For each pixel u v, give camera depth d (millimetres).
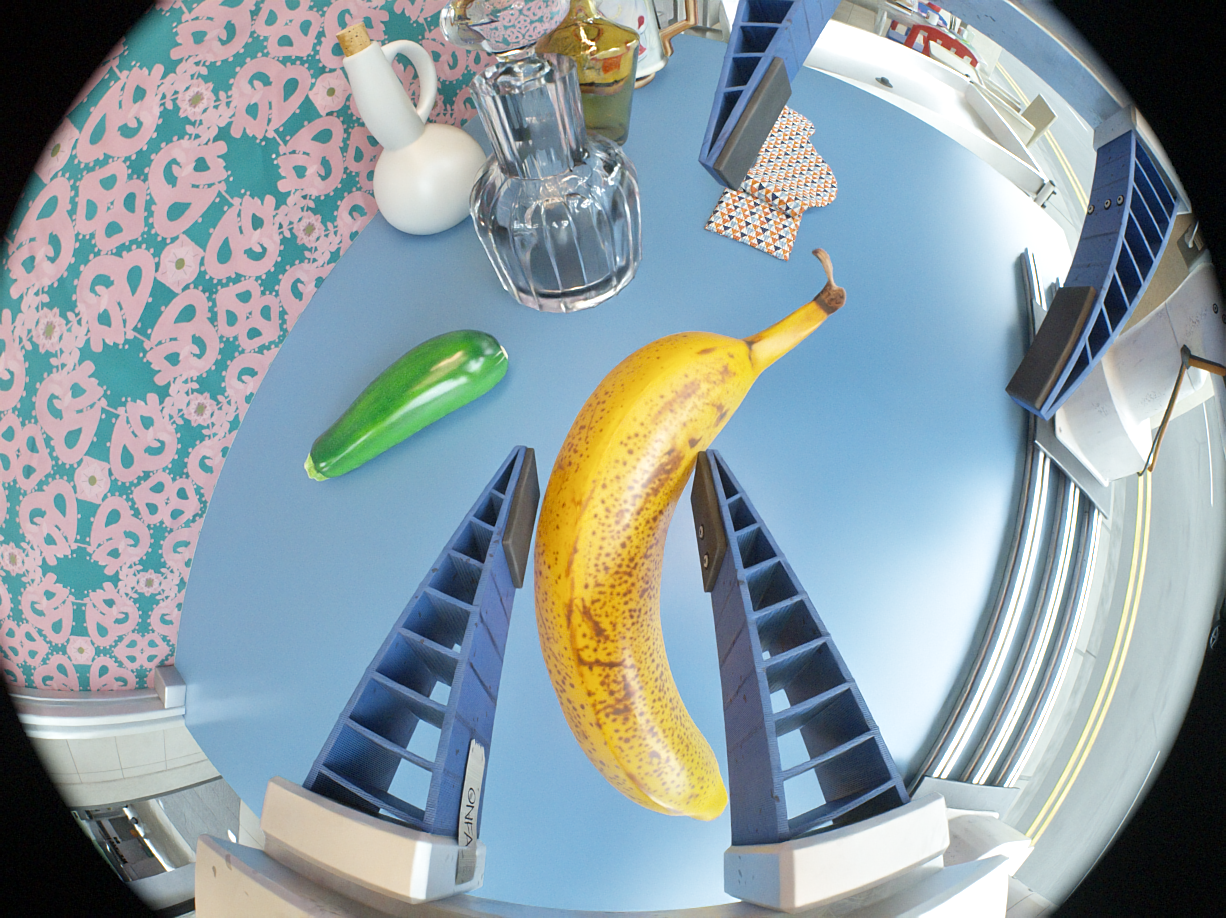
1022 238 299
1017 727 189
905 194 320
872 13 2178
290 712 258
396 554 282
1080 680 749
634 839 218
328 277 355
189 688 267
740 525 95
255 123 178
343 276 352
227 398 301
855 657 236
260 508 303
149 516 234
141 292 163
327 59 190
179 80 76
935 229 307
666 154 348
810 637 67
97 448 159
